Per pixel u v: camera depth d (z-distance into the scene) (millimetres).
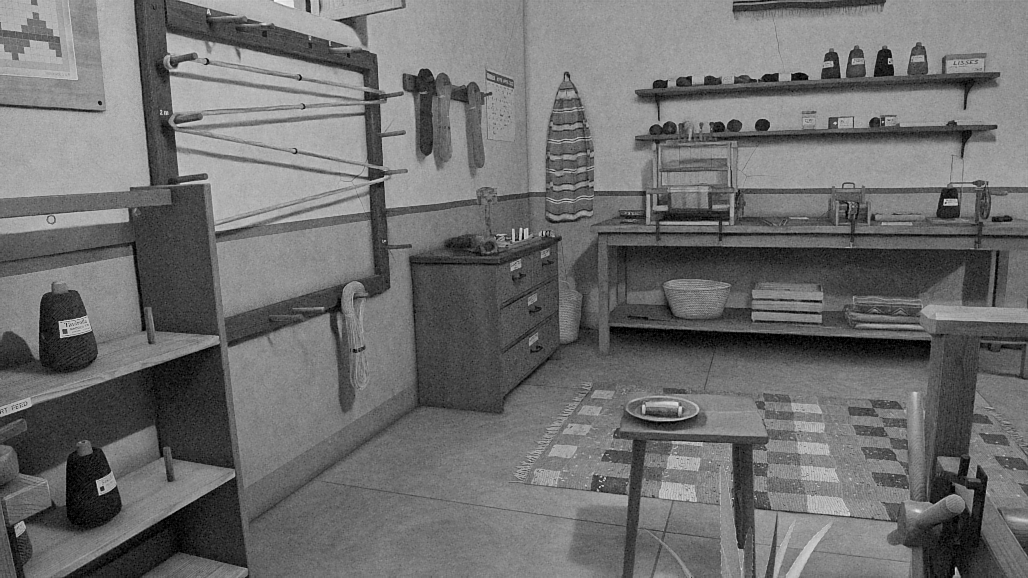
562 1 4450
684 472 2466
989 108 3739
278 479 2339
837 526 2060
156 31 1752
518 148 4534
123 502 1580
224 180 2061
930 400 1298
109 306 1696
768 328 3784
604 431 2885
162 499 1594
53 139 1533
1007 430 2720
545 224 4759
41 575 1272
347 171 2683
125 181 1727
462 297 3119
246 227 2160
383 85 2912
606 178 4559
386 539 2084
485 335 3113
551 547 2014
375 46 2840
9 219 1444
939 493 1136
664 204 4110
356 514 2245
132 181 1748
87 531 1443
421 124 3122
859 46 3914
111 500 1470
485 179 4017
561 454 2664
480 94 3666
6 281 1442
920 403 1201
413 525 2166
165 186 1680
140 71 1754
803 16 3986
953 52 3752
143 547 1776
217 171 2032
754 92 4155
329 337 2602
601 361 3967
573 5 4431
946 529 1080
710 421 1730
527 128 4683
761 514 2157
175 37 1857
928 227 3358
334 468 2609
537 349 3624
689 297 4006
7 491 797
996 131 3747
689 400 1892
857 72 3777
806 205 4168
